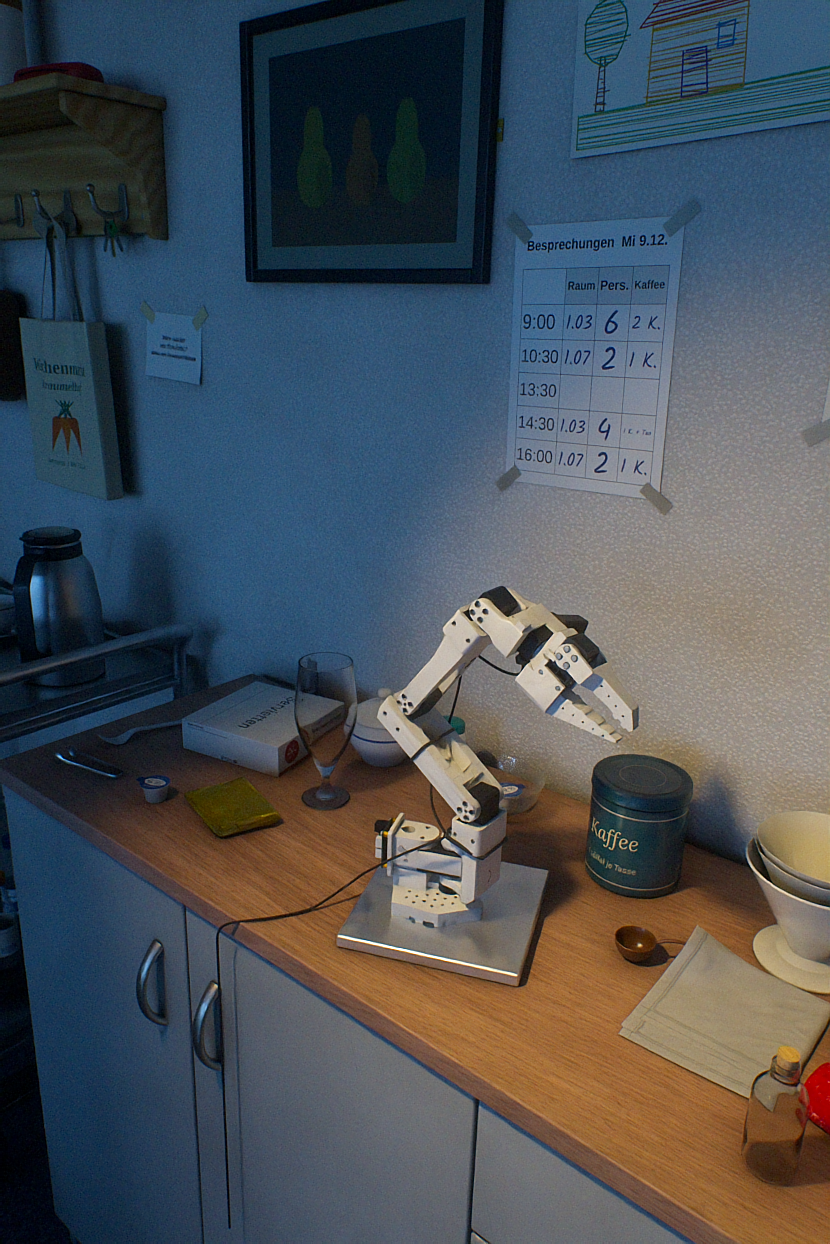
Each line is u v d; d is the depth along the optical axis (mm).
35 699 1508
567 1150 707
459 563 1253
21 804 1220
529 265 1086
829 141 860
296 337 1355
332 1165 933
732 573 1011
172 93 1409
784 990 851
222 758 1259
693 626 1055
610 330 1039
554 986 856
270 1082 974
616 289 1024
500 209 1095
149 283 1545
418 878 939
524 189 1069
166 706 1425
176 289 1504
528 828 1118
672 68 933
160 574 1712
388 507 1313
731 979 864
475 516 1218
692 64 921
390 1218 889
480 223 1098
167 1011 1086
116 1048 1198
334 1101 906
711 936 890
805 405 925
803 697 991
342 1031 871
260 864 1028
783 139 885
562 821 1137
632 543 1081
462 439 1204
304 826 1107
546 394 1109
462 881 905
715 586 1027
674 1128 709
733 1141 700
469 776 894
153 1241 1258
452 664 848
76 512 1852
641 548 1075
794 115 870
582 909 968
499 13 1032
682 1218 649
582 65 991
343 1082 889
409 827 948
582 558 1128
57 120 1533
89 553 1855
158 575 1717
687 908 976
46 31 1573
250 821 1087
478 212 1096
